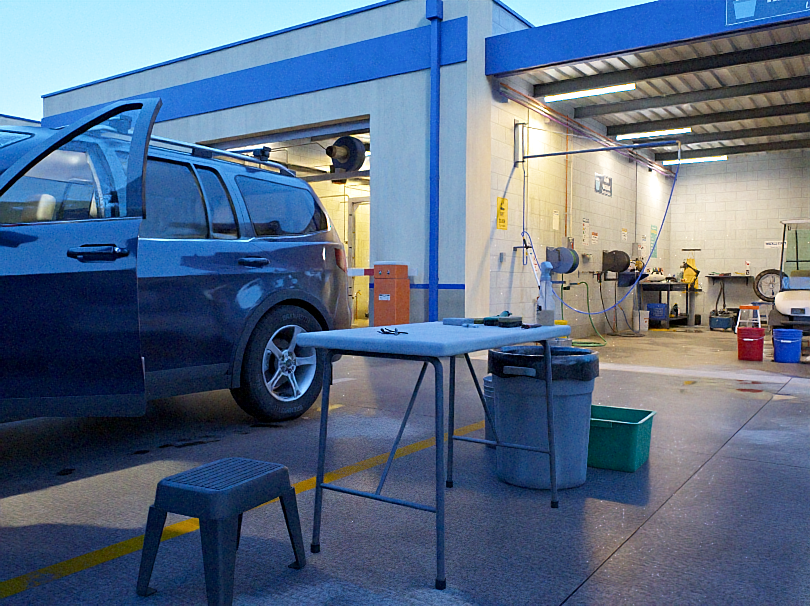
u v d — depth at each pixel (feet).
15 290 8.689
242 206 13.938
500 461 10.276
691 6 22.983
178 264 12.291
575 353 10.789
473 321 8.908
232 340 13.253
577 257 32.646
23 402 8.826
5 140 11.239
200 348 12.746
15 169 8.927
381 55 28.385
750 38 25.134
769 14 21.685
